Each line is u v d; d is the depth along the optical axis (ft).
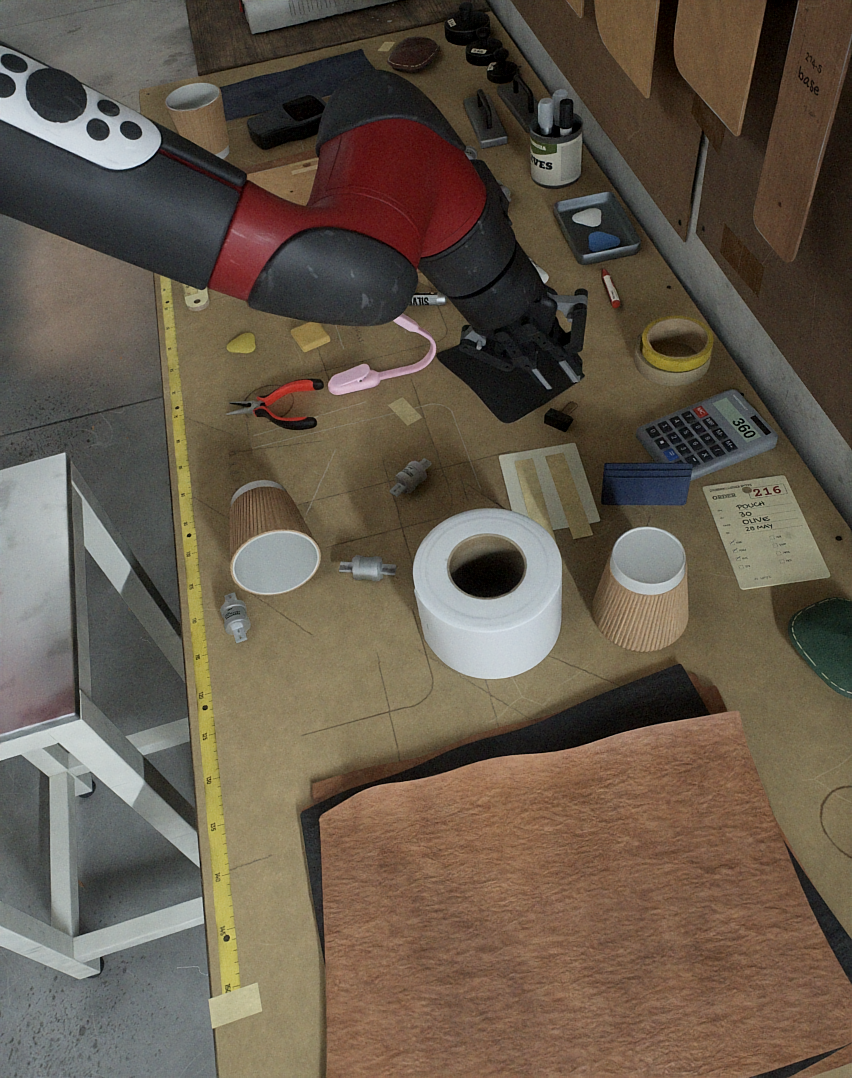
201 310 4.522
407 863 2.709
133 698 6.474
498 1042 2.396
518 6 5.801
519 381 3.956
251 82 5.937
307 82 5.863
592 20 4.632
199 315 4.499
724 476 3.521
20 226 10.501
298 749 3.008
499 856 2.692
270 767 2.979
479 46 5.751
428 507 3.585
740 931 2.498
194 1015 5.156
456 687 3.086
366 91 1.990
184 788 6.010
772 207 3.039
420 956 2.546
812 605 3.073
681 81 3.828
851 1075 2.296
